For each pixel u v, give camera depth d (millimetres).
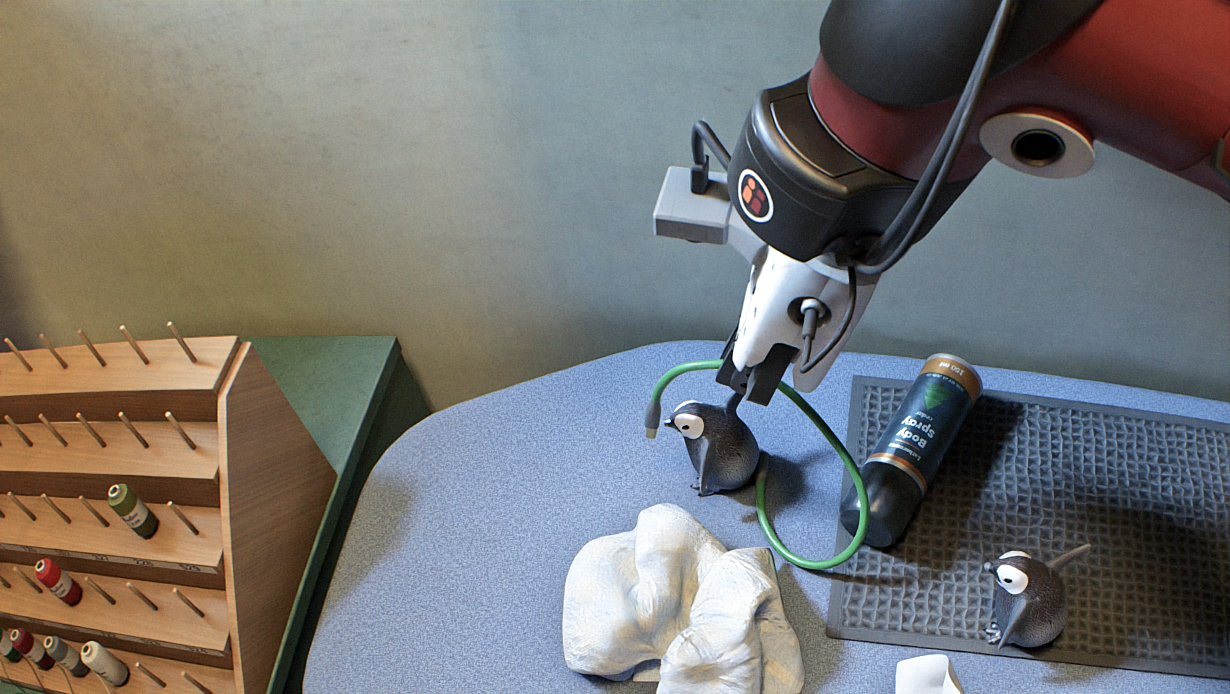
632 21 524
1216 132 303
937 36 283
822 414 735
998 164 593
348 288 783
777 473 714
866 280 429
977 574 672
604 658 615
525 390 755
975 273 691
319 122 607
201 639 630
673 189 445
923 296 723
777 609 627
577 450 729
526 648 663
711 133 404
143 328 846
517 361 860
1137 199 595
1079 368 767
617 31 532
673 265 728
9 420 584
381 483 725
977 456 712
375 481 726
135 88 558
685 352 764
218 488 602
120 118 584
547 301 781
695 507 704
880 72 309
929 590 668
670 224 444
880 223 387
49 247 723
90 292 790
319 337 821
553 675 654
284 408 657
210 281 778
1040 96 304
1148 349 730
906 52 295
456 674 657
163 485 607
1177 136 310
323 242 729
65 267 752
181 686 659
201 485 601
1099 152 566
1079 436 717
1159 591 662
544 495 713
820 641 658
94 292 790
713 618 619
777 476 713
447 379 896
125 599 647
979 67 275
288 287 784
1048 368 774
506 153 635
